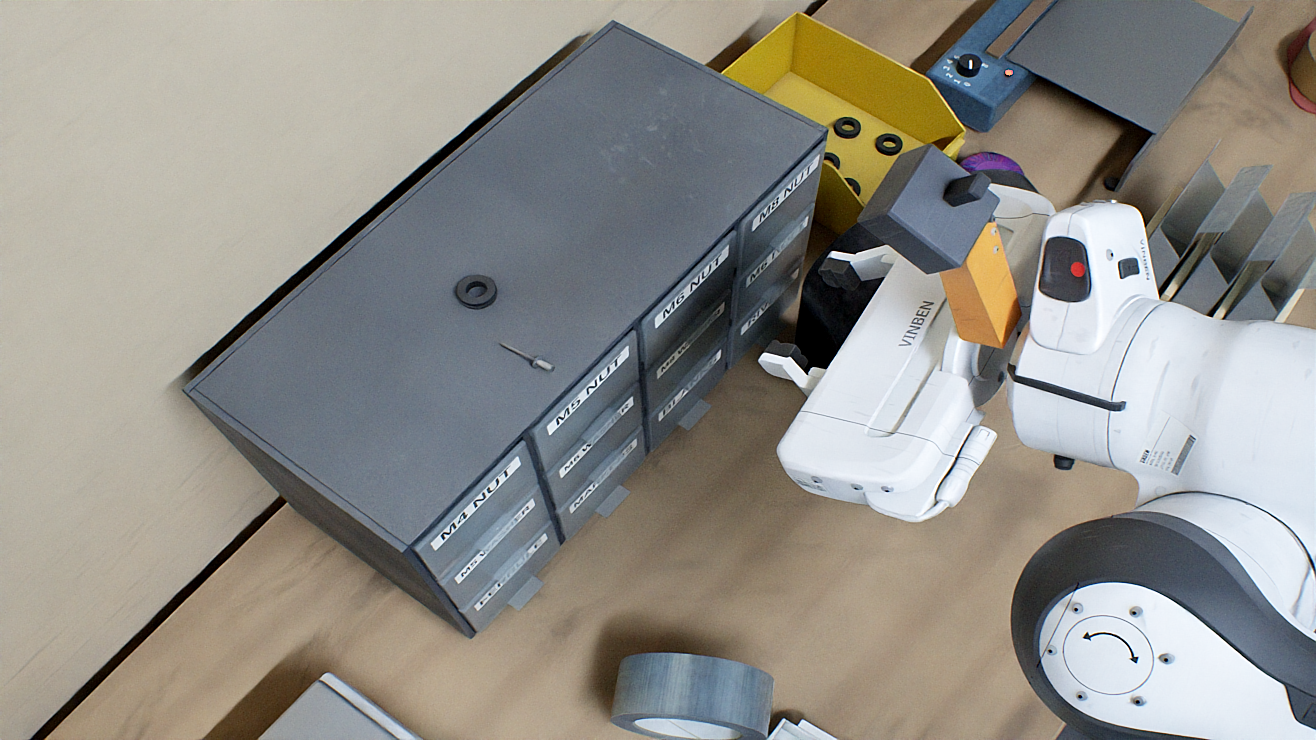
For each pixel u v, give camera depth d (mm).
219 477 969
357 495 741
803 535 1003
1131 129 1208
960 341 569
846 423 582
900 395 582
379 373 782
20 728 941
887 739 920
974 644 955
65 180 638
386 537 727
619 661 954
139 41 619
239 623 971
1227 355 485
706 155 863
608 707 936
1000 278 530
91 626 942
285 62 726
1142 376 502
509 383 777
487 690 943
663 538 1004
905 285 618
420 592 885
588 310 802
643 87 895
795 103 1222
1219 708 412
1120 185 1150
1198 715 416
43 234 649
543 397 772
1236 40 1271
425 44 830
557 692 942
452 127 927
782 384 1072
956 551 994
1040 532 1000
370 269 821
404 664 954
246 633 967
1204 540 436
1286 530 488
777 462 1036
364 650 960
